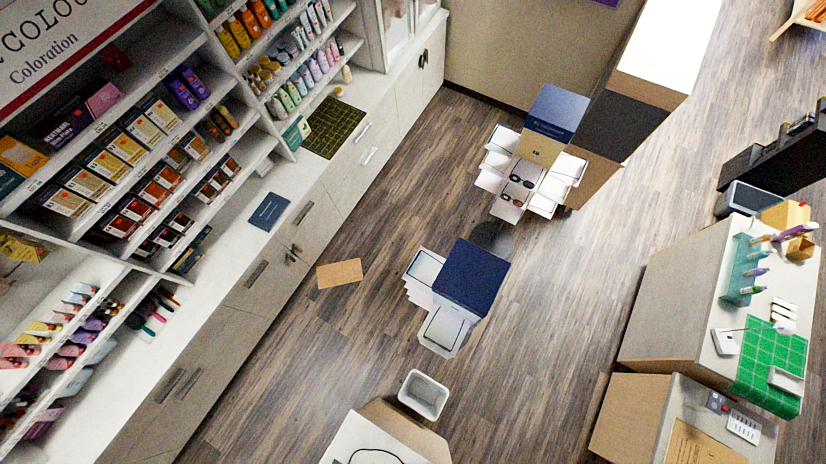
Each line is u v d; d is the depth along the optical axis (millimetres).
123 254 1476
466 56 3130
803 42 3743
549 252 2852
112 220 1390
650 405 1849
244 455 2326
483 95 3423
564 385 2454
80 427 1642
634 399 2007
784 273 1835
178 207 1822
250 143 1978
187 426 2194
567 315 2647
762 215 2474
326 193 2405
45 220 1289
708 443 1644
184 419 2127
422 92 3120
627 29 2275
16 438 1428
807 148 2383
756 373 1645
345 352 2574
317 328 2648
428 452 1663
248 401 2456
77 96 1141
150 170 1446
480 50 2999
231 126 1710
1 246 1193
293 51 1829
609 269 2784
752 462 1622
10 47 877
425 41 2638
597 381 2460
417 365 2527
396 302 2714
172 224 1651
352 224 2991
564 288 2730
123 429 1656
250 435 2372
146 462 1982
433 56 2966
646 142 3267
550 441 2320
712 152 3207
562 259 2826
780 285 1810
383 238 2933
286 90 1974
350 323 2657
